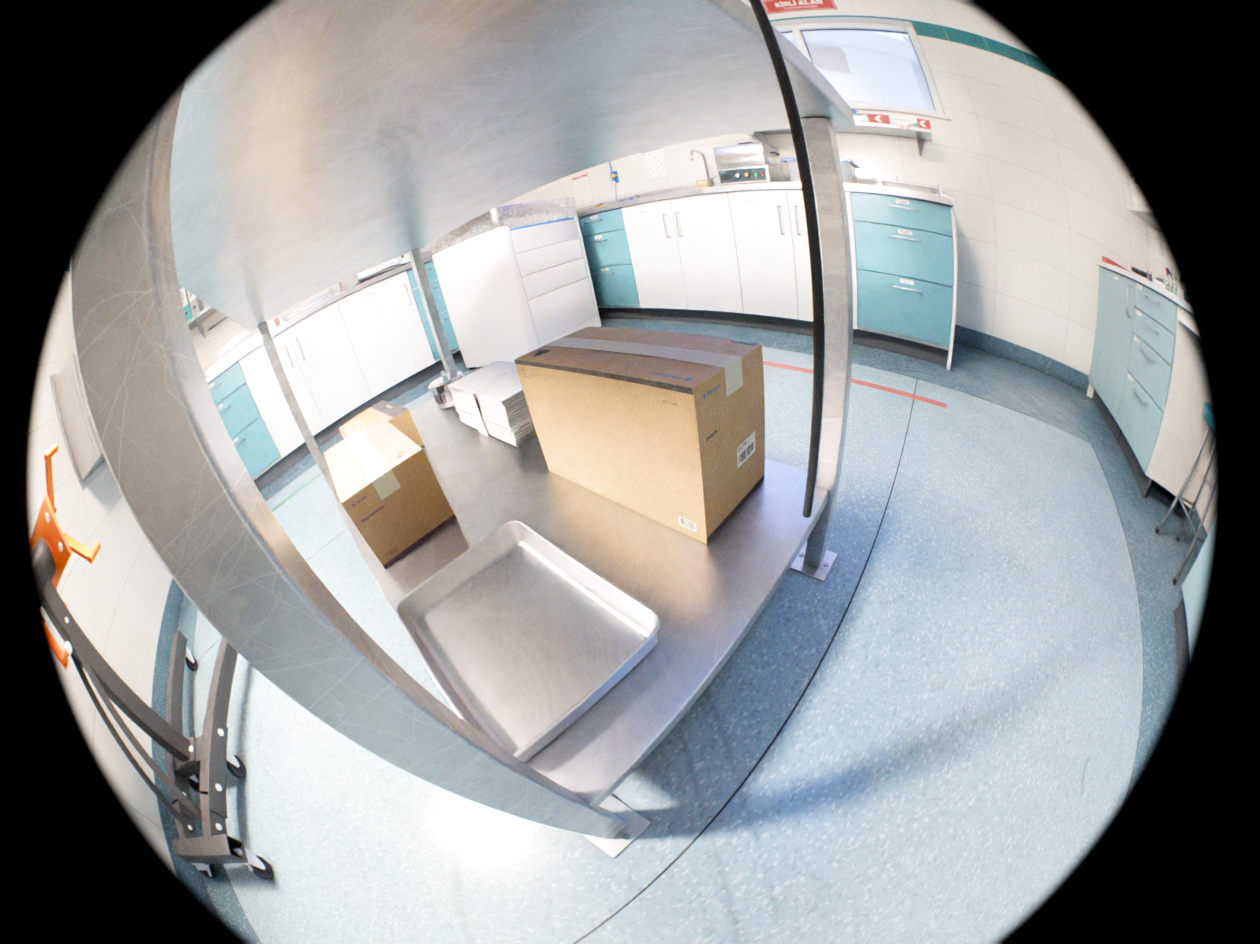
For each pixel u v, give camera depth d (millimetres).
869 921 189
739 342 602
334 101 102
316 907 201
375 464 718
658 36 139
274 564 86
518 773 208
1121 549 408
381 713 125
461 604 622
